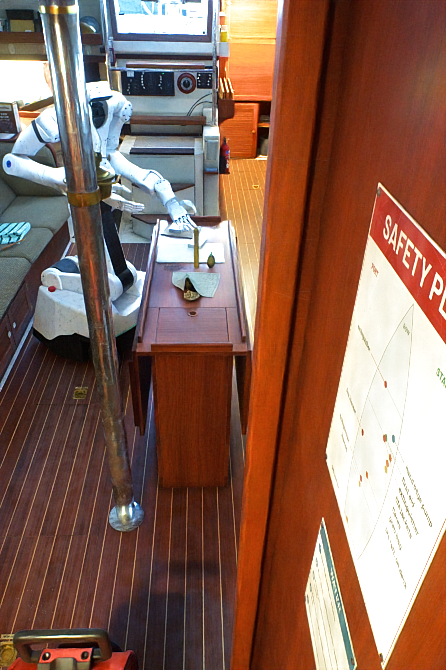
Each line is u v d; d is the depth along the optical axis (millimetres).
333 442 518
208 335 1838
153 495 2159
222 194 5175
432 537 299
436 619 297
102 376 1605
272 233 570
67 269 2845
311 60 473
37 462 2291
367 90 416
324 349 560
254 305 3431
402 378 342
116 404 1684
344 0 458
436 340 293
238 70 5674
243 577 967
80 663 1008
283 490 835
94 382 2749
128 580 1853
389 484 366
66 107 1157
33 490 2167
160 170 4240
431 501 300
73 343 2757
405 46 339
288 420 753
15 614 1747
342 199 489
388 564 368
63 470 2257
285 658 819
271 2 5322
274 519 888
